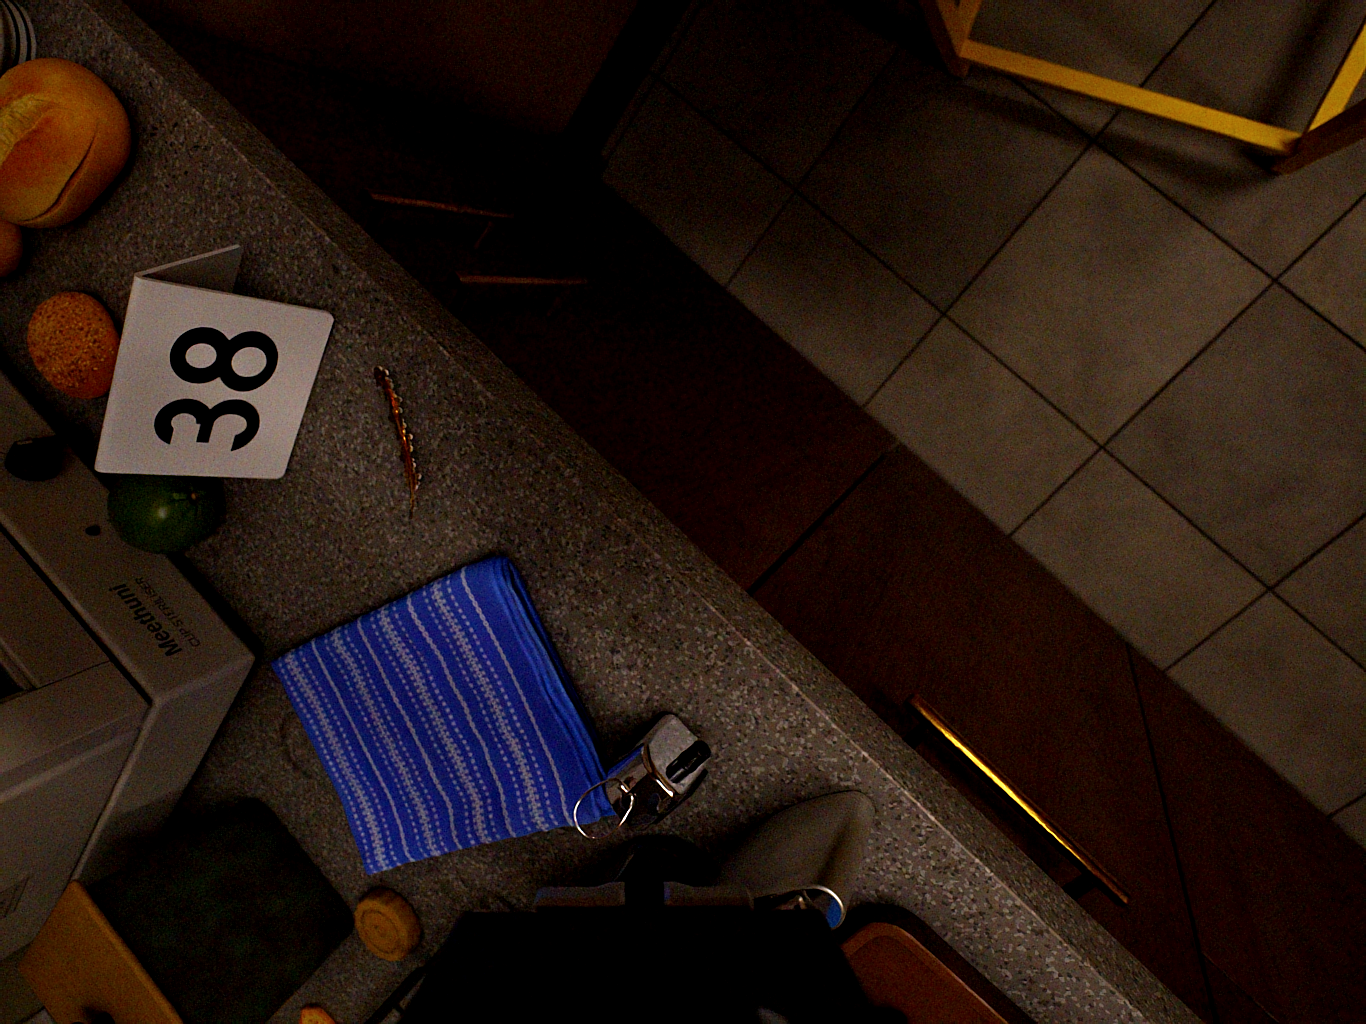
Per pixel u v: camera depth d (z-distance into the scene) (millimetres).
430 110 945
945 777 520
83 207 532
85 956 508
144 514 510
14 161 489
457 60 965
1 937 556
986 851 410
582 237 928
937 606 735
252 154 498
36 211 515
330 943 580
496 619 463
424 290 501
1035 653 800
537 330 659
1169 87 1031
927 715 480
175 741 550
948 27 893
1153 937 526
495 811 499
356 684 531
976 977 405
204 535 543
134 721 489
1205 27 1004
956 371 1207
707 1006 120
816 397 1017
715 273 1319
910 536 836
